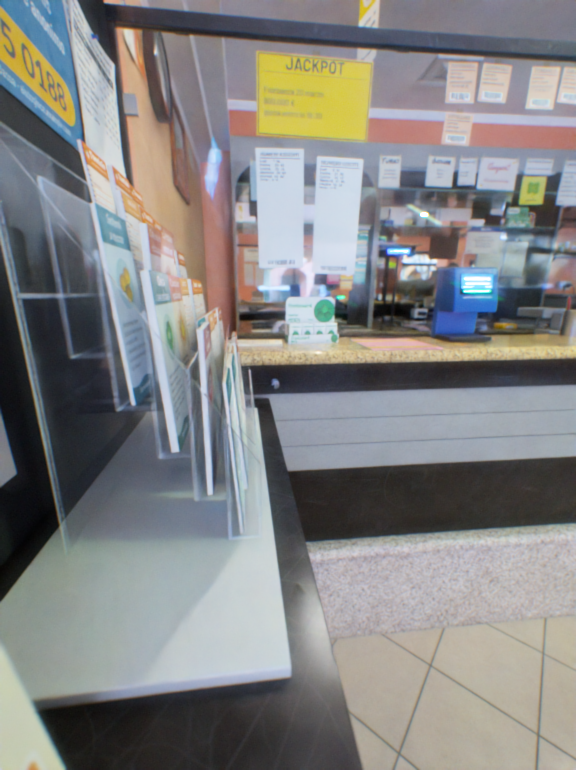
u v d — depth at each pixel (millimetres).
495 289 1134
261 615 322
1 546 394
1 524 395
